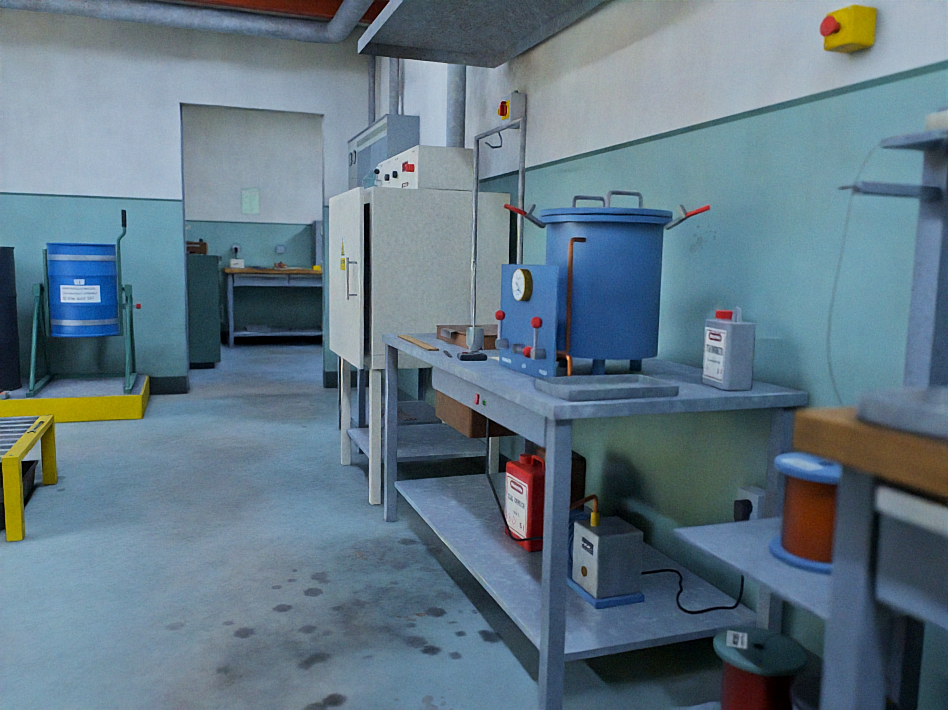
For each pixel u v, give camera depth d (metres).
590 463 2.742
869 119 1.587
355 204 3.070
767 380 1.887
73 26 5.102
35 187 5.141
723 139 2.020
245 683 1.833
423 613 2.212
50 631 2.065
